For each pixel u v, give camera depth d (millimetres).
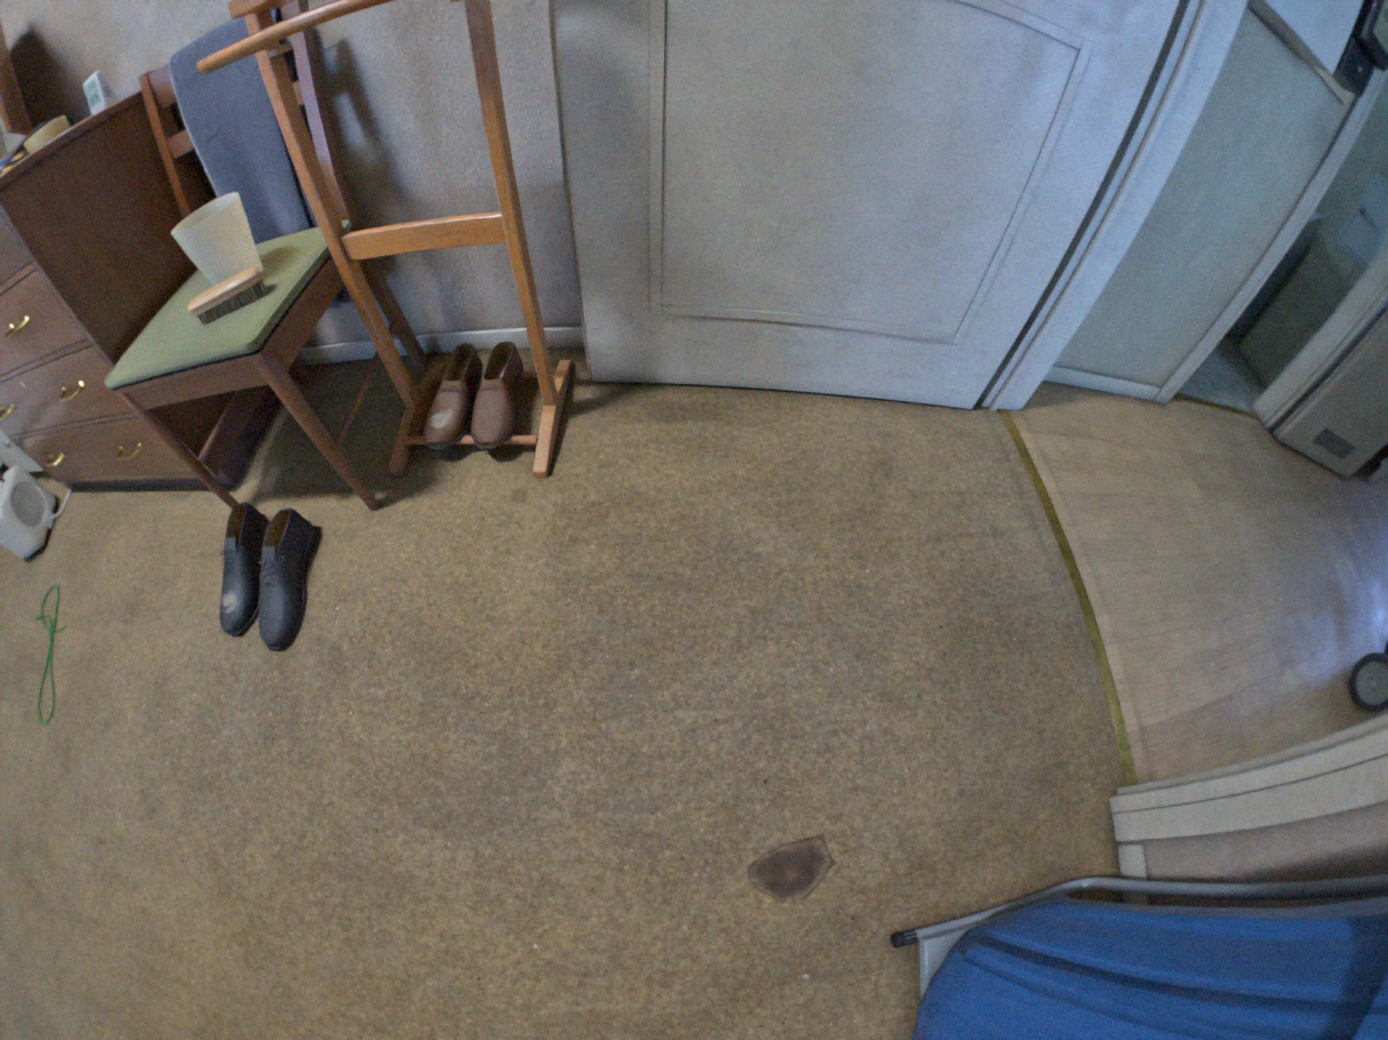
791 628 794
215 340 513
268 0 267
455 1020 429
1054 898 418
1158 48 338
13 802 381
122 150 409
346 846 555
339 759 629
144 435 695
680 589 828
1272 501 1016
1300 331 1180
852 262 804
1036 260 734
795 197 708
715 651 770
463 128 701
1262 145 459
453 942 498
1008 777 643
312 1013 386
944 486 969
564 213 876
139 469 793
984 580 847
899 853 590
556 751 673
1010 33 414
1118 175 562
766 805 638
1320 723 581
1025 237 699
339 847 552
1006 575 854
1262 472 1093
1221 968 132
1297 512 997
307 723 653
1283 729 601
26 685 544
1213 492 1014
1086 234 680
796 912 548
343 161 709
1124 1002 179
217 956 394
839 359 1005
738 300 895
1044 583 844
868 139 607
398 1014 418
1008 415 1105
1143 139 489
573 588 821
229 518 764
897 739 689
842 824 619
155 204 533
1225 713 653
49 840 380
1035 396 1163
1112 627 786
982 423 1084
